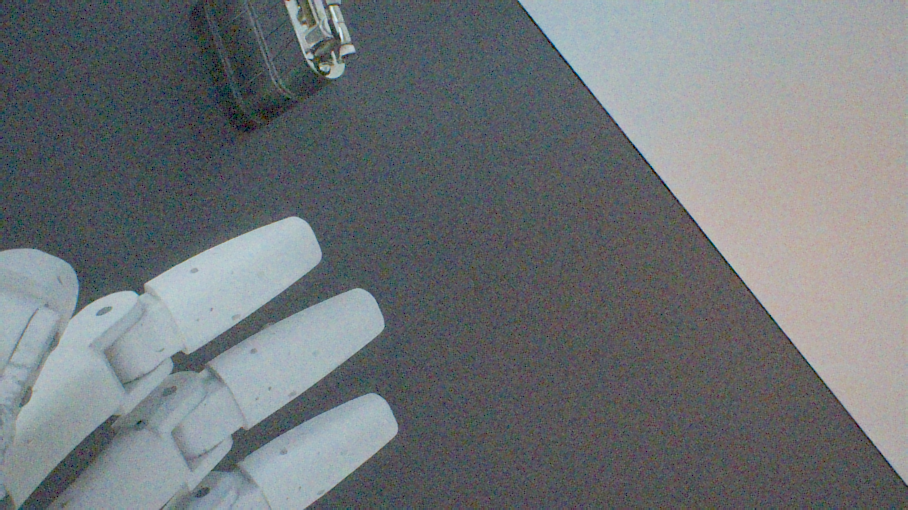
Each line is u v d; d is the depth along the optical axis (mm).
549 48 711
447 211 599
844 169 703
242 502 232
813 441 773
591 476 608
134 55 495
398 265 562
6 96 448
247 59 505
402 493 518
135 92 490
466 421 559
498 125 652
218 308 220
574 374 626
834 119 686
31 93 455
